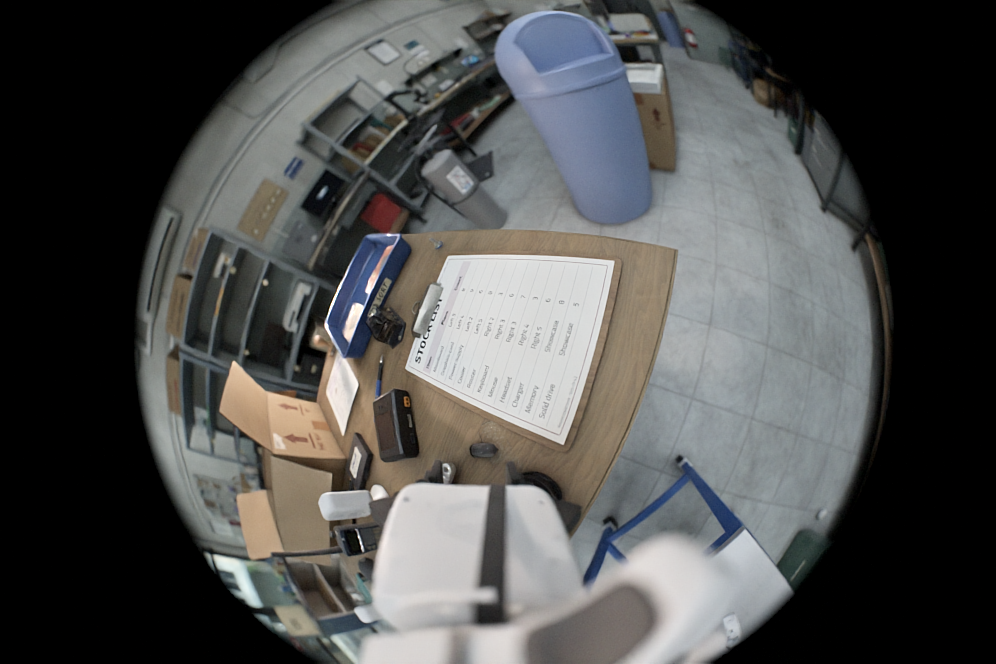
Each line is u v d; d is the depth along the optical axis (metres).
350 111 1.244
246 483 0.989
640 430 0.795
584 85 0.436
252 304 1.010
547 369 0.263
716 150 0.832
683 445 0.692
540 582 0.060
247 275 1.116
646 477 0.723
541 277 0.301
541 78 0.444
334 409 0.510
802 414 0.412
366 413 0.420
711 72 0.846
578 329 0.259
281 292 1.467
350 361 0.512
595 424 0.225
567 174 0.917
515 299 0.310
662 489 0.674
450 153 0.980
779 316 0.572
